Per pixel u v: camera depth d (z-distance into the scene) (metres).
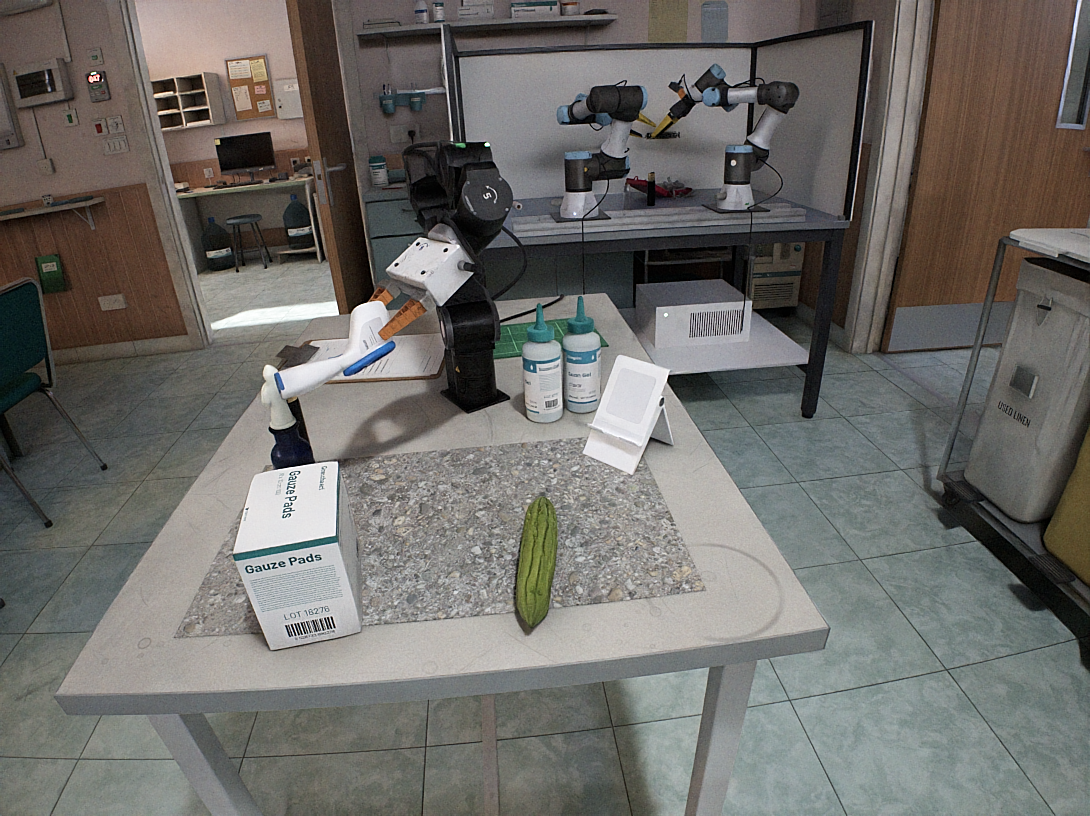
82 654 0.516
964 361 2.799
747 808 1.063
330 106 2.478
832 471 2.042
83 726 1.253
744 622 0.526
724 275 3.625
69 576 1.726
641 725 1.243
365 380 1.045
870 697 1.251
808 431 2.292
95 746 1.207
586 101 1.790
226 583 0.600
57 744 1.205
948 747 1.121
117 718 1.277
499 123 2.601
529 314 1.325
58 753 1.185
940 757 1.104
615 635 0.523
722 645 0.507
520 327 1.242
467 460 0.795
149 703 0.483
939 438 2.187
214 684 0.488
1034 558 1.352
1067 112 3.309
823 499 1.905
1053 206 2.619
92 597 1.643
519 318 1.305
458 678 0.495
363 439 0.863
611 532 0.648
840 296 2.974
